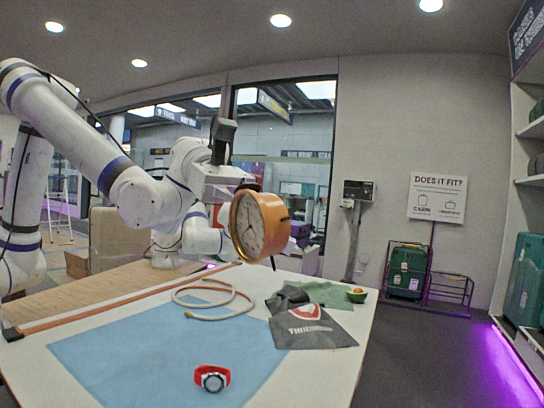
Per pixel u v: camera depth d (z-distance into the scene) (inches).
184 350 25.92
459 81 91.25
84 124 21.74
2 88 20.29
